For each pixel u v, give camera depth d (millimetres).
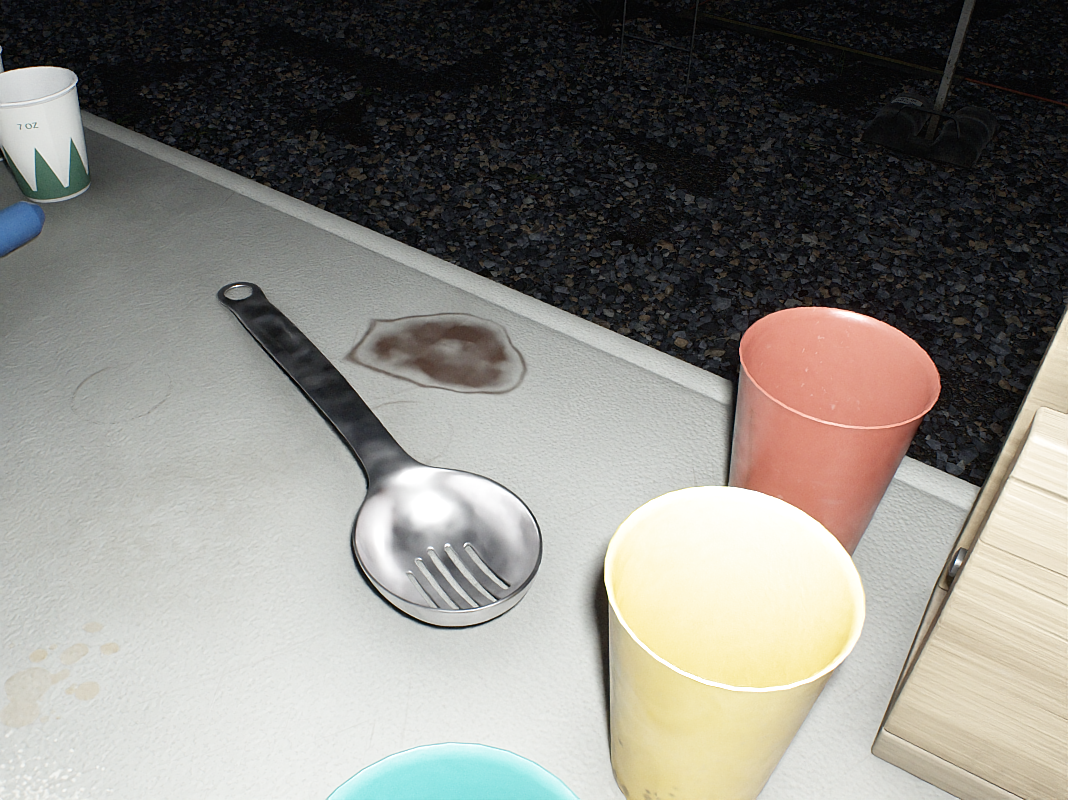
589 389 527
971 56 3204
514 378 533
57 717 359
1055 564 264
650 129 2618
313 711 366
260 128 2571
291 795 338
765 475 375
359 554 391
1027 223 2252
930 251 2140
